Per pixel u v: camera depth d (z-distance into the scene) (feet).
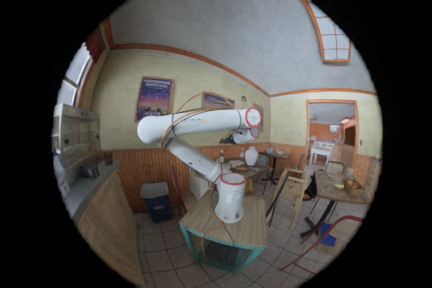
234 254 1.286
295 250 1.046
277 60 3.306
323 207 2.312
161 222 2.684
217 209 1.242
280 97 7.332
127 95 2.372
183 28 1.847
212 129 1.038
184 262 1.188
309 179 5.875
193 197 3.024
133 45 1.728
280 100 7.381
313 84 3.945
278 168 7.796
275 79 5.209
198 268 1.050
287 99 6.780
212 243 1.675
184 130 0.929
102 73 1.292
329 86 3.041
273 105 8.068
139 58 2.226
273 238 1.994
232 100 5.333
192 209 1.340
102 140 1.900
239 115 1.063
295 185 3.138
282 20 0.942
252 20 1.406
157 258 1.013
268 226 2.655
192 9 1.006
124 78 2.103
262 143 7.824
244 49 3.120
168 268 0.788
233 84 5.355
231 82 5.248
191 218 1.133
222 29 2.053
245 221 1.094
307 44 1.406
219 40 2.689
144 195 2.387
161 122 0.836
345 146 5.190
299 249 0.993
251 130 1.480
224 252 1.371
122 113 2.373
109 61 1.308
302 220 2.303
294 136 6.564
